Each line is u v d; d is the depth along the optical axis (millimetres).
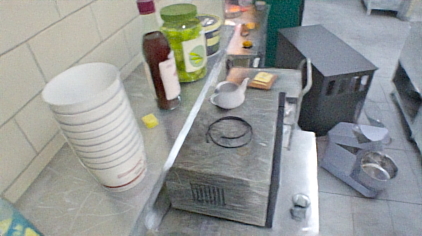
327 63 2036
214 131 954
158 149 519
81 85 398
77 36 556
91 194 446
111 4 654
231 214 942
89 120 332
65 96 382
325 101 2090
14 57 414
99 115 336
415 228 1724
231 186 824
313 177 1106
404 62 2549
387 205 1884
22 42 426
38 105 478
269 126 954
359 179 1991
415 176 2053
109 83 401
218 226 968
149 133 558
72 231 391
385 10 5243
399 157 2228
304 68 2214
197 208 978
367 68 1943
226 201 891
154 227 982
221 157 853
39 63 468
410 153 2249
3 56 395
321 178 2142
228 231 951
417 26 2309
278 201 1031
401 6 4697
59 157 520
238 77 1895
